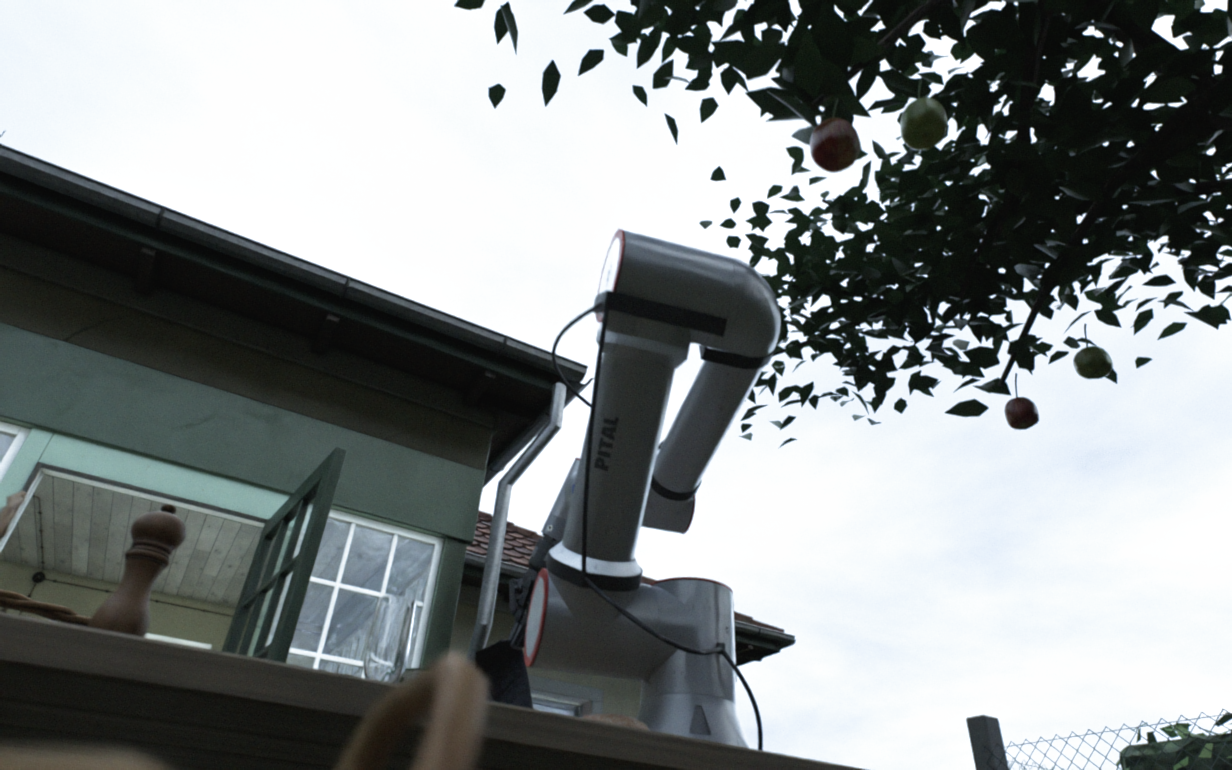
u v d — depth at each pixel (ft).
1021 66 6.333
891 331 8.430
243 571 17.615
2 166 10.818
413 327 13.392
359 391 13.708
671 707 2.927
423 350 13.736
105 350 11.834
